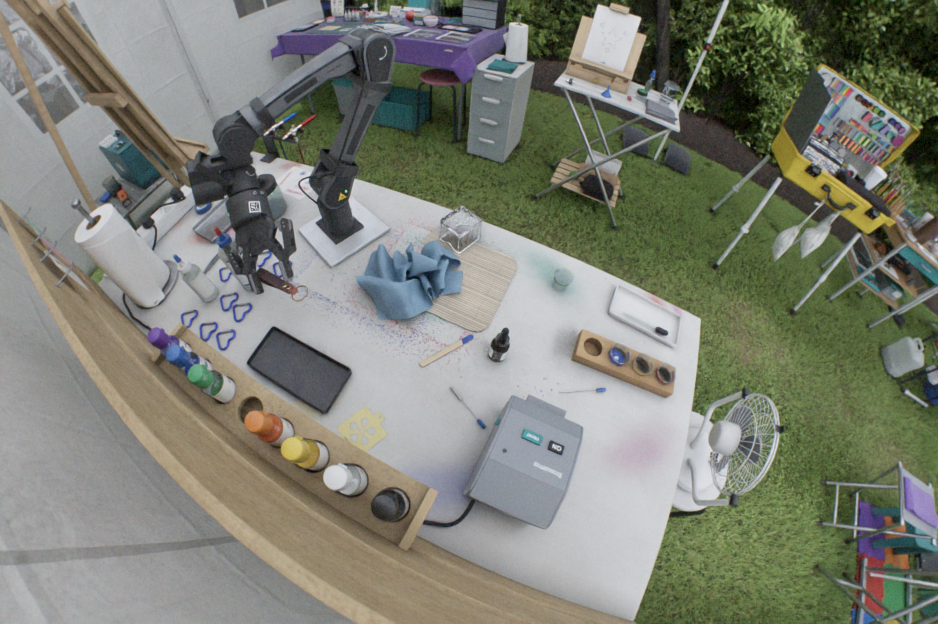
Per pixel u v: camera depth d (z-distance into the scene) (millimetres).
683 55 2563
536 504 390
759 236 1939
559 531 465
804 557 921
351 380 581
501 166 2051
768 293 1645
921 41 1056
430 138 2206
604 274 713
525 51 1598
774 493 1095
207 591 303
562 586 422
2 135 740
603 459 521
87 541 219
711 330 1530
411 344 618
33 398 336
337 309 650
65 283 337
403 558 286
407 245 733
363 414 552
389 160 2090
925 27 987
